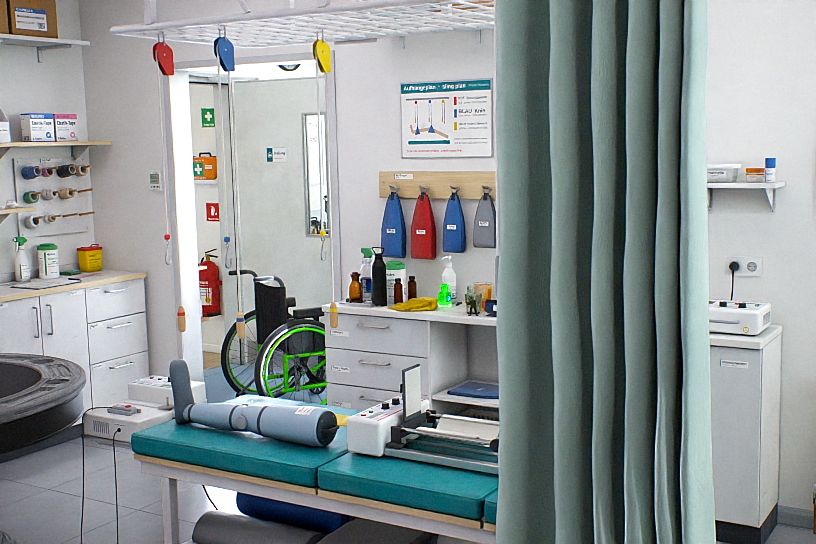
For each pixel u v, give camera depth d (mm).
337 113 5333
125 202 6222
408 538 3518
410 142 5113
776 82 4189
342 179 5368
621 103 2494
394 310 4849
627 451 2448
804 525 4334
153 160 6058
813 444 4290
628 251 2381
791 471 4351
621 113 2499
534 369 2695
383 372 4915
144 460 3668
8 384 3973
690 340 2342
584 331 2595
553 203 2477
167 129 5955
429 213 5032
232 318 7664
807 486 4325
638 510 2470
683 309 2336
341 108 5316
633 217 2365
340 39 3911
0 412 3555
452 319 4660
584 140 2542
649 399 2466
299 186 7164
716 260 4403
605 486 2517
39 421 3713
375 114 5212
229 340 6427
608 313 2461
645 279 2405
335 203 5398
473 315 4667
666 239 2337
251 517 3986
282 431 3477
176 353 6157
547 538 2797
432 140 5046
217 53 3436
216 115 7499
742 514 4092
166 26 3364
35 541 4374
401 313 4801
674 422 2449
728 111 4301
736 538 4168
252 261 7476
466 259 5040
